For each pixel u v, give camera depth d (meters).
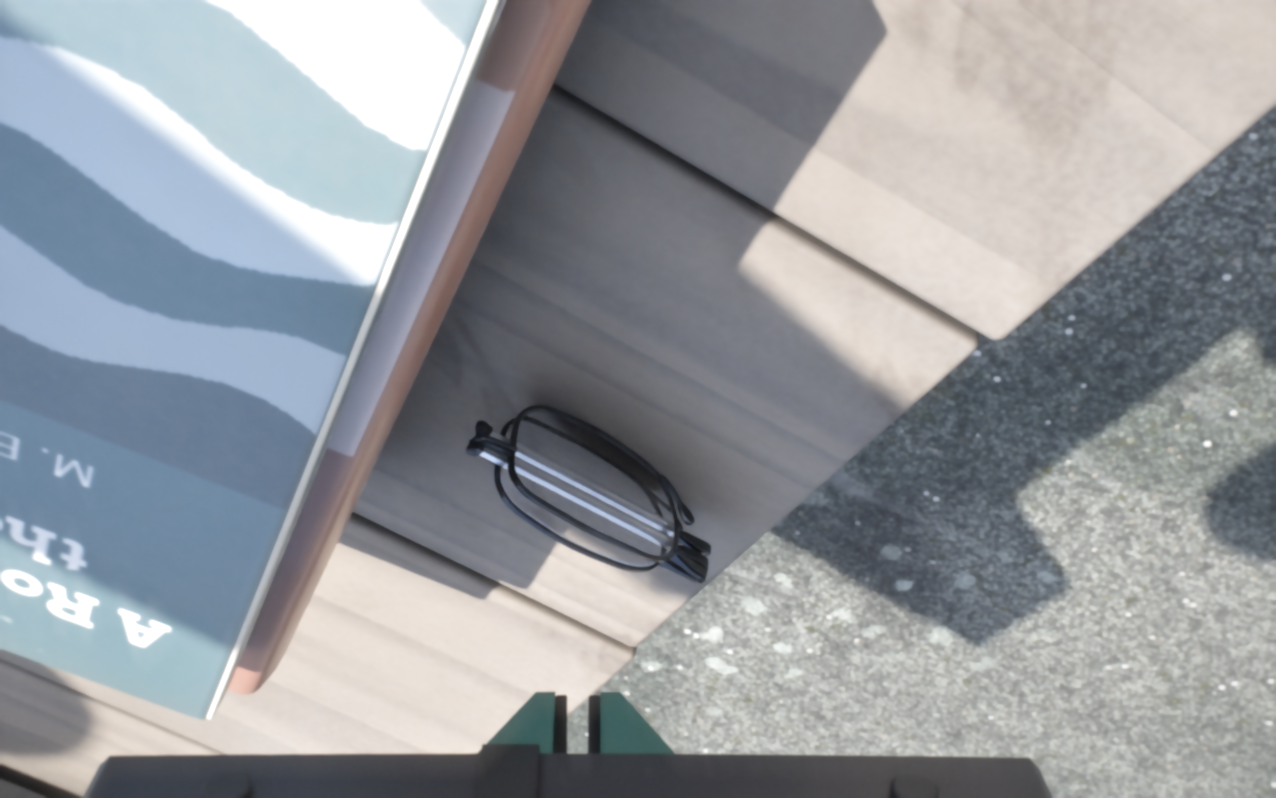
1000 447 1.362
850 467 1.419
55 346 0.223
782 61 0.264
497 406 0.345
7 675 0.480
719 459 0.343
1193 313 1.211
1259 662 1.509
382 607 0.413
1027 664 1.585
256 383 0.220
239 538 0.250
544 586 0.392
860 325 0.306
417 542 0.390
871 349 0.310
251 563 0.254
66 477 0.246
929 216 0.282
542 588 0.393
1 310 0.219
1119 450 1.336
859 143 0.273
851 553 1.510
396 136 0.182
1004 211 0.278
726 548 0.366
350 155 0.186
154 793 0.188
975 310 0.297
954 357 0.307
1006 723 1.669
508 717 0.442
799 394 0.323
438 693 0.440
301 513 0.273
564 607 0.397
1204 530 1.389
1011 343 1.270
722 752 1.828
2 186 0.201
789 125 0.273
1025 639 1.556
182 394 0.225
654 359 0.324
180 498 0.245
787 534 1.508
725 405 0.330
